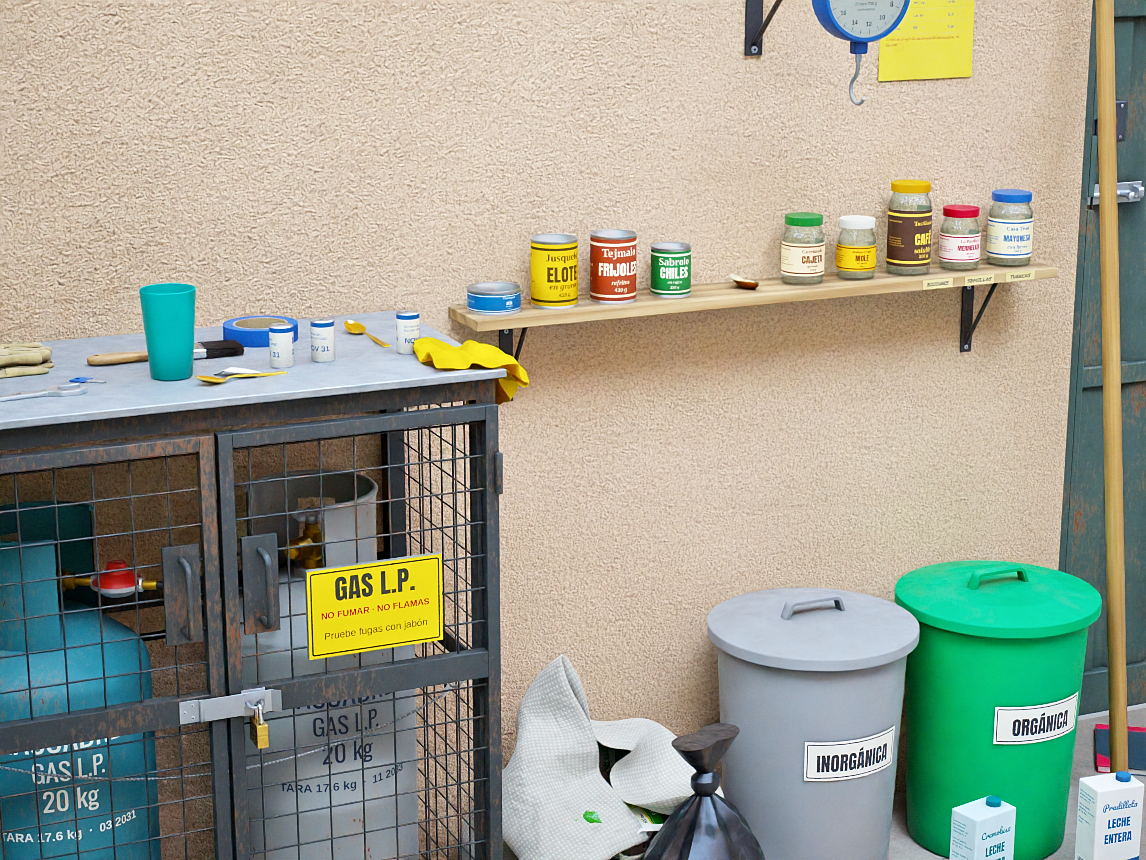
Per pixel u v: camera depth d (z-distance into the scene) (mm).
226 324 3241
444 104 3414
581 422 3647
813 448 3849
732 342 3730
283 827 3243
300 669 3173
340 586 3039
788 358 3784
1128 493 4325
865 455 3898
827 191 3736
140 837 3157
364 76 3350
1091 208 4006
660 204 3611
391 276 3446
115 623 3174
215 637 2982
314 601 3028
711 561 3818
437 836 3520
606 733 3571
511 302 3426
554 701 3529
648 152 3579
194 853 3544
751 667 3580
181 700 2984
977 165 3849
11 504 3175
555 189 3527
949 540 4020
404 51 3367
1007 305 3948
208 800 3532
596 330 3618
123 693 3084
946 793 3805
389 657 3233
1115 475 3861
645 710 3836
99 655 3078
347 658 3184
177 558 2933
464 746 3703
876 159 3761
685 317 3681
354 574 3043
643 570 3766
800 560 3895
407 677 3118
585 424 3651
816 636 3575
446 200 3454
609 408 3663
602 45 3500
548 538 3674
